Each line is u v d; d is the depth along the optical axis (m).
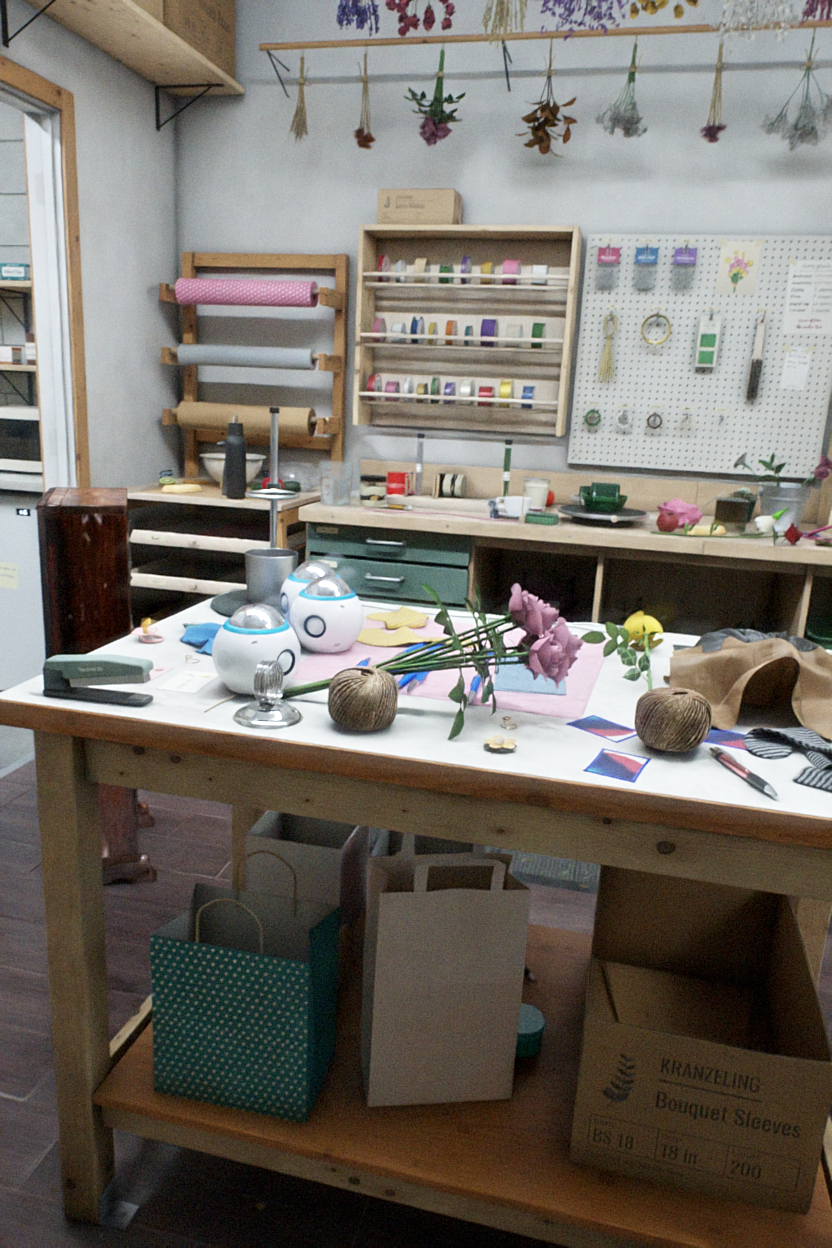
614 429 3.364
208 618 1.642
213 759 1.202
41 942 2.142
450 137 3.298
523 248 3.310
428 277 3.336
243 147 3.489
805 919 1.665
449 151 3.310
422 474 3.594
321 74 3.356
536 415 3.439
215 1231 1.436
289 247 3.536
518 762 1.064
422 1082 1.371
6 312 3.901
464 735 1.140
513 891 1.311
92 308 3.142
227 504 3.123
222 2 3.205
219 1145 1.361
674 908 1.688
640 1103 1.239
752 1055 1.181
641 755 1.103
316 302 3.380
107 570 2.182
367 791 1.156
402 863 1.392
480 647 1.240
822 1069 1.163
